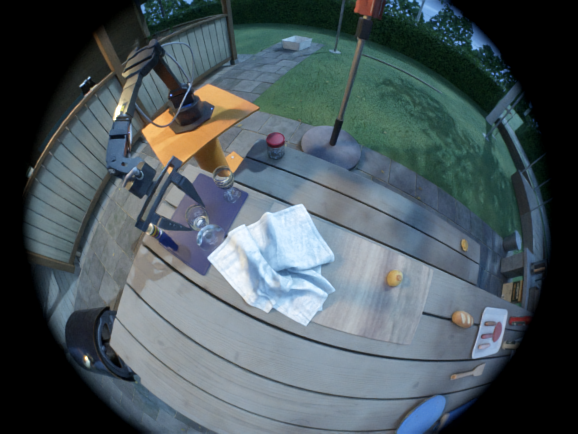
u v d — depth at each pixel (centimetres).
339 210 80.9
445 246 74.7
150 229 39.9
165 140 60.3
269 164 89.4
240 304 39.1
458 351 29.7
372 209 81.5
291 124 159.7
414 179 142.7
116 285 99.5
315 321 37.8
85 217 102.3
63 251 75.3
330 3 268.4
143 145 153.9
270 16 365.0
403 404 24.8
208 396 27.6
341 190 84.6
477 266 69.1
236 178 85.7
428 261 72.0
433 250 74.1
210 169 91.6
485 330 30.1
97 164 102.9
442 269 70.4
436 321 35.8
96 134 88.5
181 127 61.5
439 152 160.4
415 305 38.2
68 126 54.5
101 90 70.0
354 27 320.4
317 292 37.8
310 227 46.0
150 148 151.5
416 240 76.1
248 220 46.8
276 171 87.4
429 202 134.5
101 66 119.4
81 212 96.3
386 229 78.0
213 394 28.2
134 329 32.8
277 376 32.1
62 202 70.4
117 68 70.2
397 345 34.3
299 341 36.1
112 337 29.7
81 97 116.6
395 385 28.8
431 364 29.9
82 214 98.0
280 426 24.5
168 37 94.1
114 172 23.0
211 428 36.4
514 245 96.1
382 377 30.6
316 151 138.6
